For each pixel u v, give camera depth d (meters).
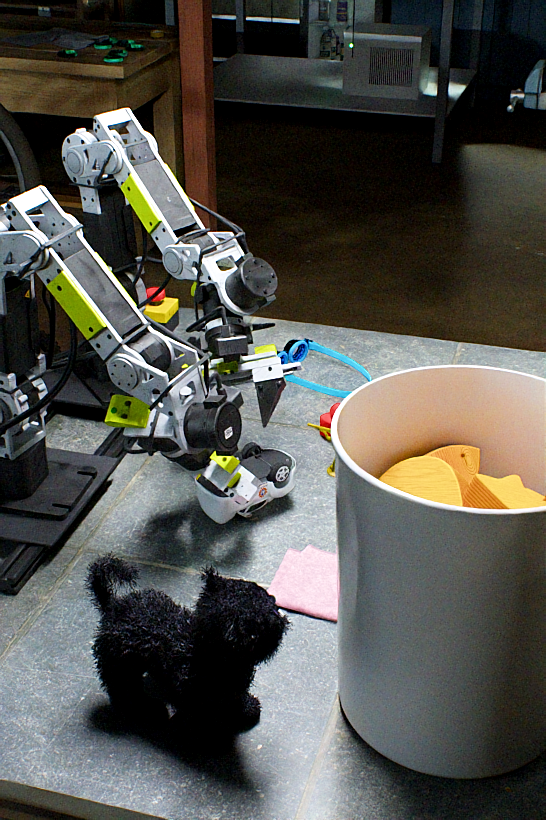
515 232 4.700
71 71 3.770
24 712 1.283
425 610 1.078
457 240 4.619
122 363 1.363
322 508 1.639
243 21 6.490
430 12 6.417
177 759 1.222
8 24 4.311
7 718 1.275
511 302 4.078
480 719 1.139
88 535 1.580
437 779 1.199
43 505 1.562
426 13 6.427
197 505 1.645
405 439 1.274
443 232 4.699
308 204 5.002
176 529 1.593
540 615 1.080
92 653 1.369
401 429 1.265
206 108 3.948
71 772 1.206
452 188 5.196
